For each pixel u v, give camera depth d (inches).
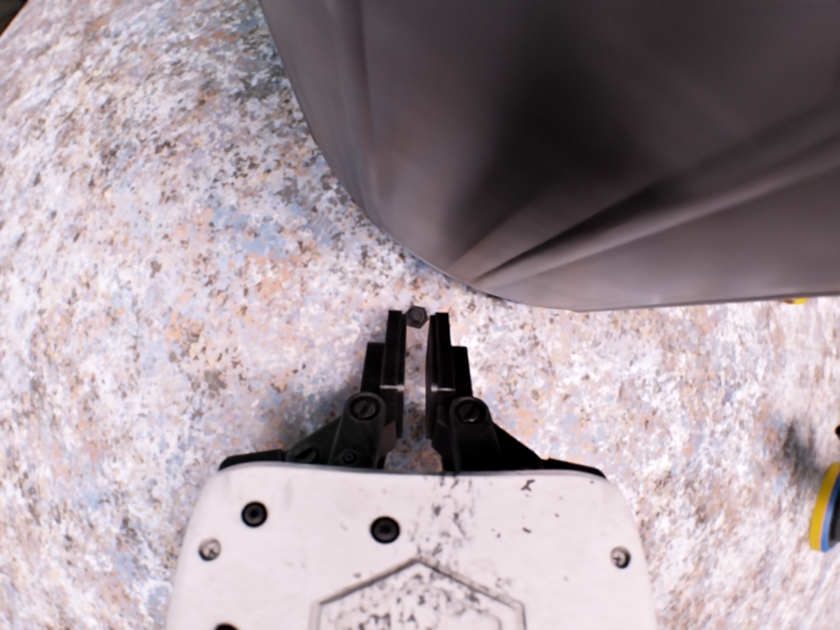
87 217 5.95
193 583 2.05
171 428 5.73
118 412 5.56
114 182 6.17
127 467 5.42
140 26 6.81
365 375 4.88
